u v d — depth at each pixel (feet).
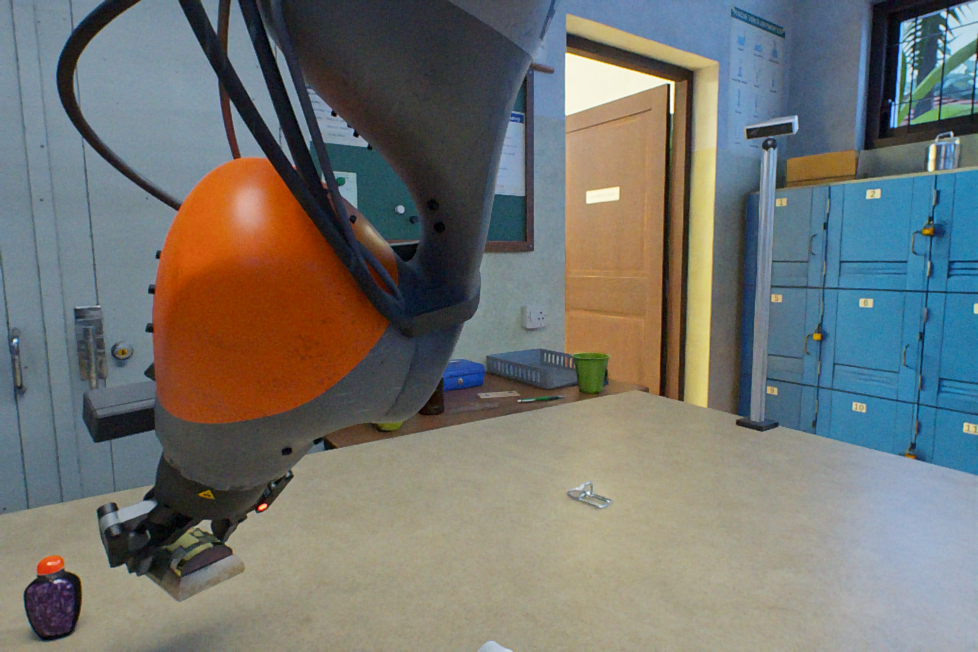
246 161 0.885
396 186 5.789
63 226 3.085
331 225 0.793
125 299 3.279
